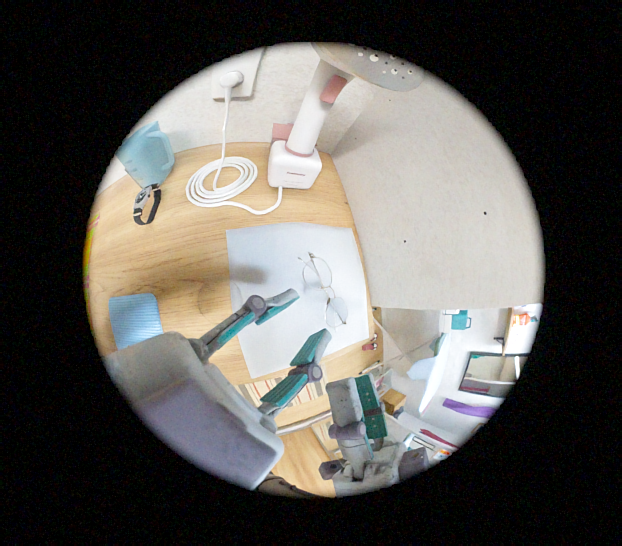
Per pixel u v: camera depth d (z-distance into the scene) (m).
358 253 0.252
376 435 0.051
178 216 0.130
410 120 0.078
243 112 0.113
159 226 0.112
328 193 0.250
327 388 0.082
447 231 0.105
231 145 0.176
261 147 0.205
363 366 1.280
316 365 0.078
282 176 0.173
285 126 0.156
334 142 0.247
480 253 0.068
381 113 0.110
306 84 0.077
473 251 0.077
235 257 0.165
